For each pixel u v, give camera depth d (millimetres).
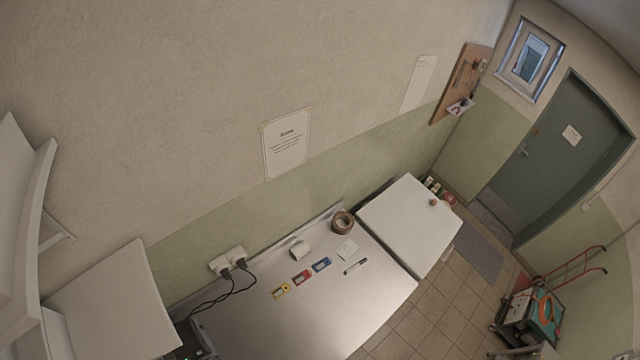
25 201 73
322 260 992
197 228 540
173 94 288
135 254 361
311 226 1085
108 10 121
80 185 217
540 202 1883
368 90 676
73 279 250
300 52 413
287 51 391
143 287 323
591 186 1114
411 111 1039
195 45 260
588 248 1147
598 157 1108
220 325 726
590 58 736
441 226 1275
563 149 1459
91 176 231
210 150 424
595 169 1137
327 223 1139
